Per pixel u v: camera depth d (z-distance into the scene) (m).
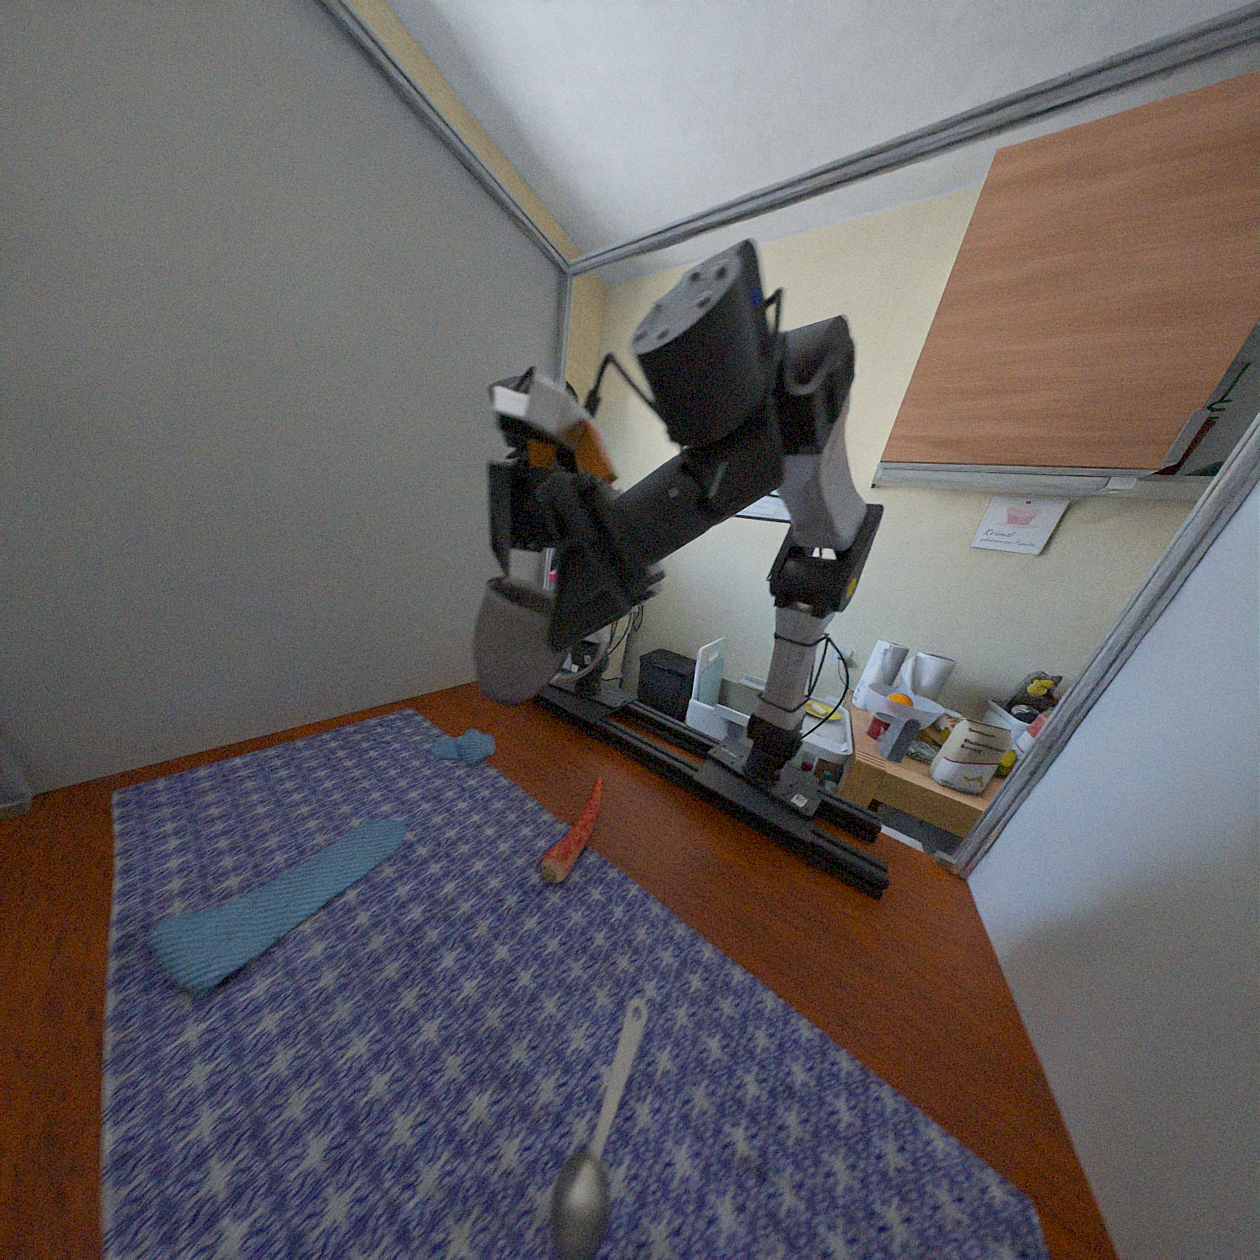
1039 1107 0.295
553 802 0.528
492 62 0.980
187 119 0.346
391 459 0.578
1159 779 0.317
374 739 0.592
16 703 0.371
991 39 0.783
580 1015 0.298
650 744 0.664
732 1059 0.289
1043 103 0.358
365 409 0.530
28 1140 0.203
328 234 0.445
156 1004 0.262
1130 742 0.357
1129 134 0.736
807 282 1.316
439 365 0.591
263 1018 0.264
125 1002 0.260
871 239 1.199
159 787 0.435
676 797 0.589
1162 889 0.284
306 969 0.295
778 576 0.427
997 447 0.930
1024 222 0.832
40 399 0.332
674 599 1.901
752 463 0.198
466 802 0.498
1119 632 0.397
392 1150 0.220
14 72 0.282
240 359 0.420
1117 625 0.404
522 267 0.650
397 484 0.596
